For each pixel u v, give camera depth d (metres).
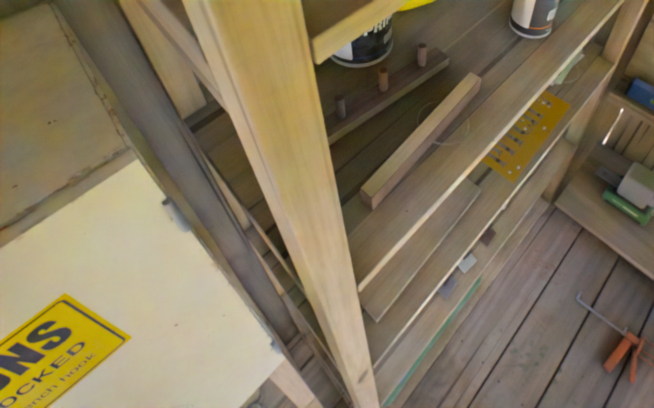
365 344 0.546
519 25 0.664
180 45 0.252
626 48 1.115
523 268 1.505
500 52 0.645
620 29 1.026
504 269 1.505
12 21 0.409
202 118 0.576
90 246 0.295
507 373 1.288
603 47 1.126
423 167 0.507
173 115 0.622
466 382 1.276
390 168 0.478
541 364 1.301
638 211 1.112
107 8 0.485
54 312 0.298
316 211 0.281
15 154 0.294
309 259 0.307
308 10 0.215
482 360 1.314
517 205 1.189
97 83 0.342
